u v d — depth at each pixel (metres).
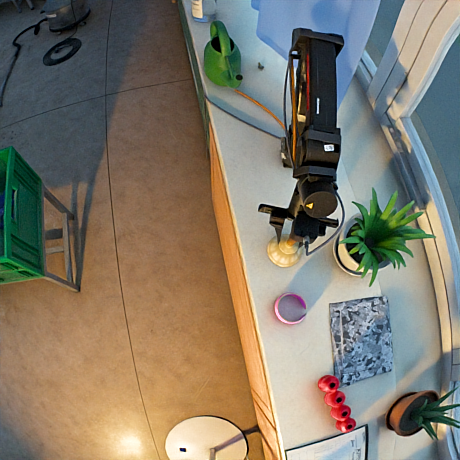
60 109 1.914
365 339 0.811
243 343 1.408
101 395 1.474
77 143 1.842
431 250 0.856
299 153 0.668
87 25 2.169
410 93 0.783
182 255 1.674
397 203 0.926
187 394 1.491
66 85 1.972
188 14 1.135
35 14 2.330
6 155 1.082
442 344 0.805
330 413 0.748
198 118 1.890
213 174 1.326
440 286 0.823
